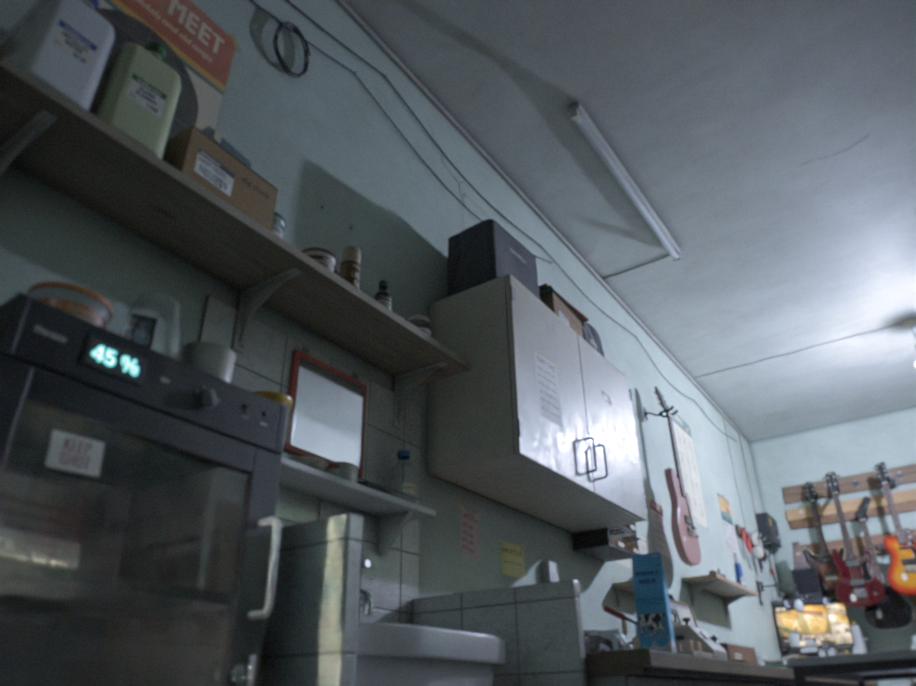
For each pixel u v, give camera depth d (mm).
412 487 1743
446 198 2578
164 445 841
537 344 2115
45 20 1104
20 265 1161
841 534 5544
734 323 4330
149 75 1255
